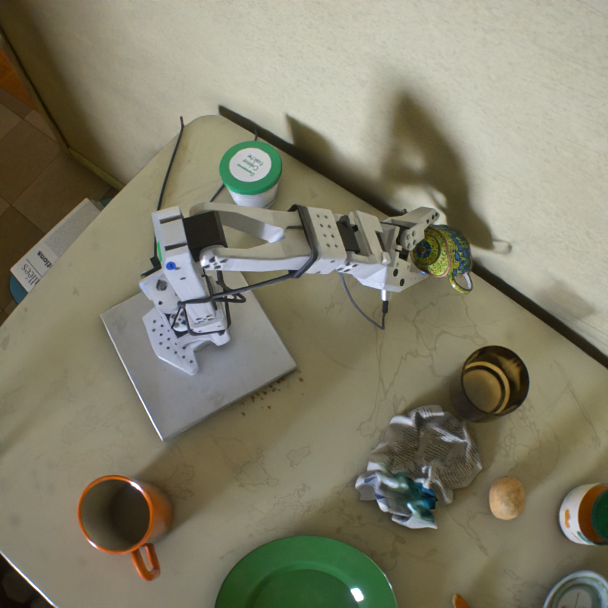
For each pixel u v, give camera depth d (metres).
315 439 0.644
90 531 0.530
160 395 0.647
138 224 0.735
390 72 0.527
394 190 0.708
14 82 1.783
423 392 0.660
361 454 0.638
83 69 1.014
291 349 0.678
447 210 0.667
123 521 0.607
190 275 0.446
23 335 0.686
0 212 1.601
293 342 0.681
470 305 0.694
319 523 0.613
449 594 0.582
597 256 0.542
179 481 0.628
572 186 0.489
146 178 0.758
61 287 0.707
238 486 0.627
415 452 0.629
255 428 0.648
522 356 0.672
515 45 0.400
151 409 0.642
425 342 0.680
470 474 0.627
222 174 0.673
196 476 0.630
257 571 0.582
